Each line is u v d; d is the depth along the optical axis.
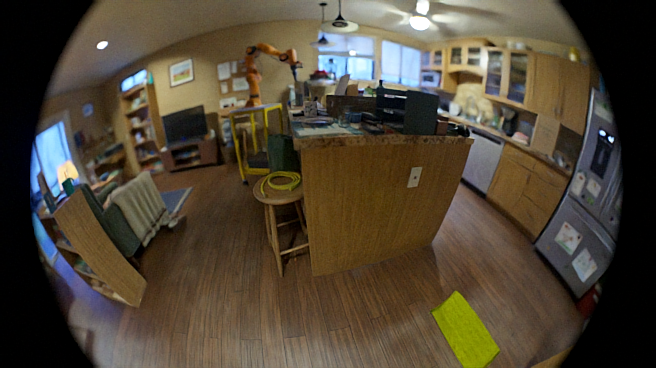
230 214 1.614
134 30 0.644
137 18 0.499
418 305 0.832
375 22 2.098
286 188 0.876
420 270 1.061
